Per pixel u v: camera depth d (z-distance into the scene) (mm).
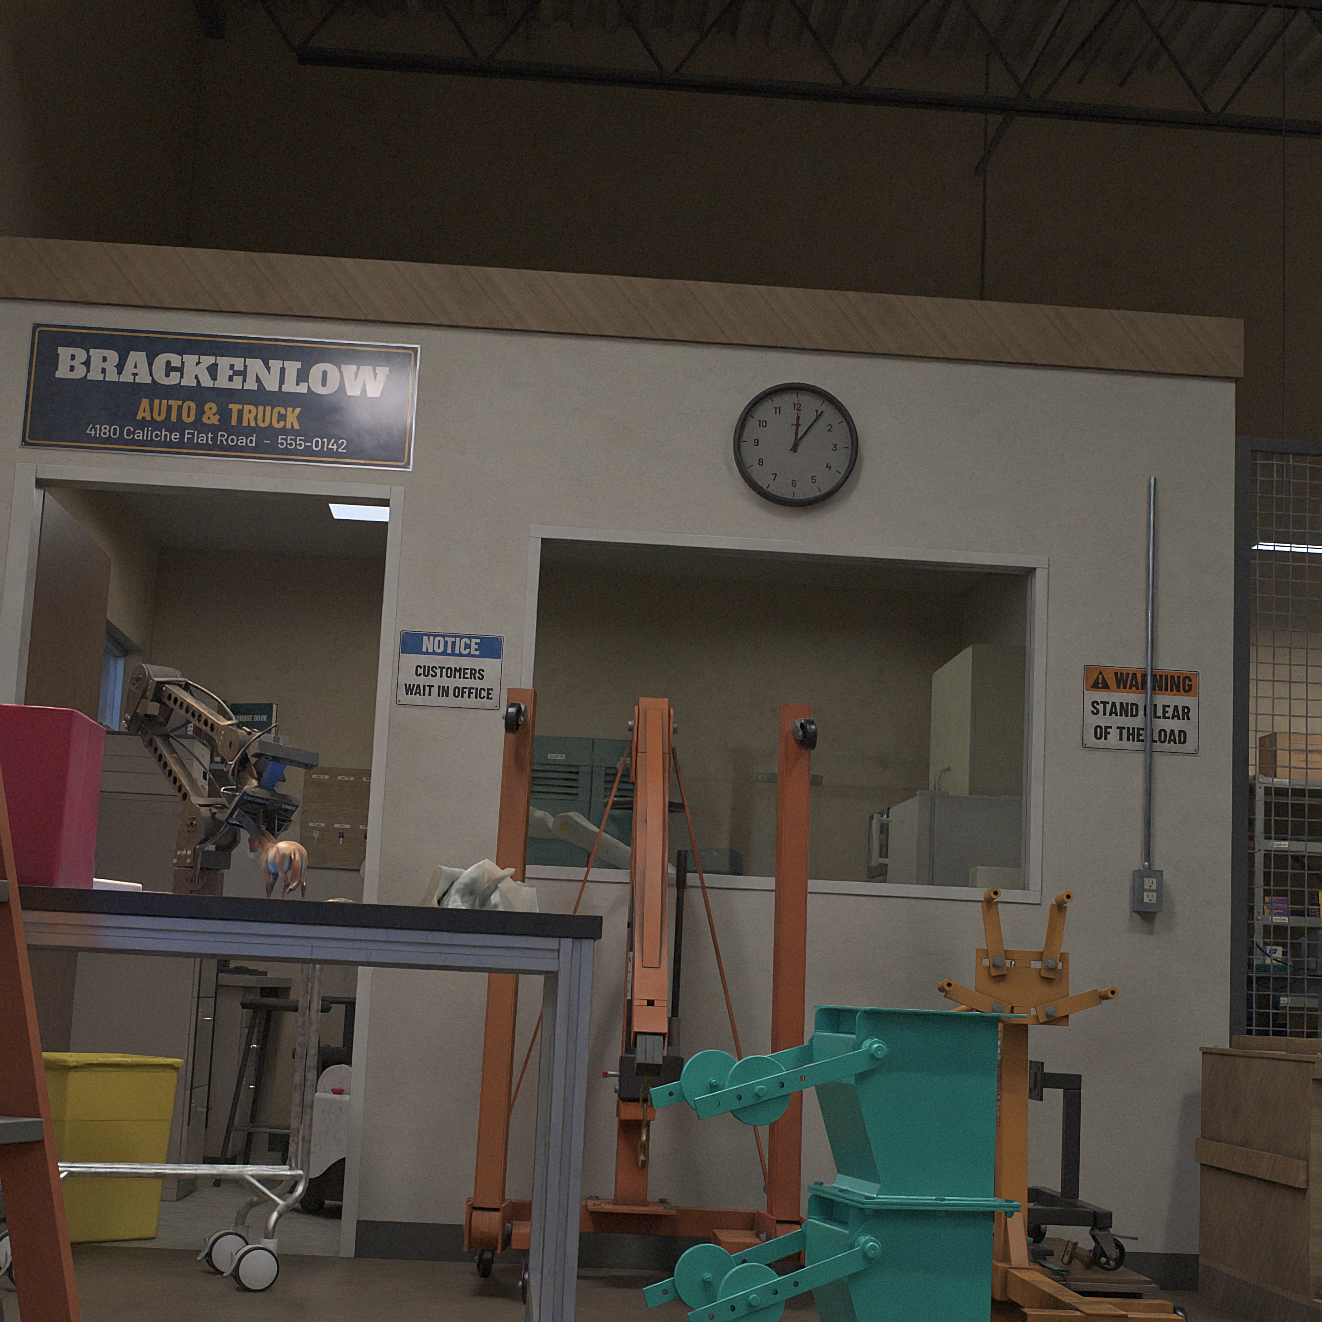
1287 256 10230
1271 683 9920
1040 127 10244
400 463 6239
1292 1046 5421
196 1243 6030
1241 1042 5820
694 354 6346
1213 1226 5850
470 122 10067
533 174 10050
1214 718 6287
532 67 9114
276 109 10017
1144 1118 6104
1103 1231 5257
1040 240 10161
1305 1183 5180
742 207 10091
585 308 6325
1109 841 6214
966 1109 4260
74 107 7475
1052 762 6237
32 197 6959
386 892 6062
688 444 6306
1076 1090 5606
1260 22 9715
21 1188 2769
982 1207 4199
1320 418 10122
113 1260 5588
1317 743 9441
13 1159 2779
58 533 6525
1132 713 6271
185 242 9874
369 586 9718
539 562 6221
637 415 6309
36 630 6310
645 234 10042
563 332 6315
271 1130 7691
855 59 10235
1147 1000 6154
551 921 3135
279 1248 6017
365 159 10009
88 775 3497
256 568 9698
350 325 6293
